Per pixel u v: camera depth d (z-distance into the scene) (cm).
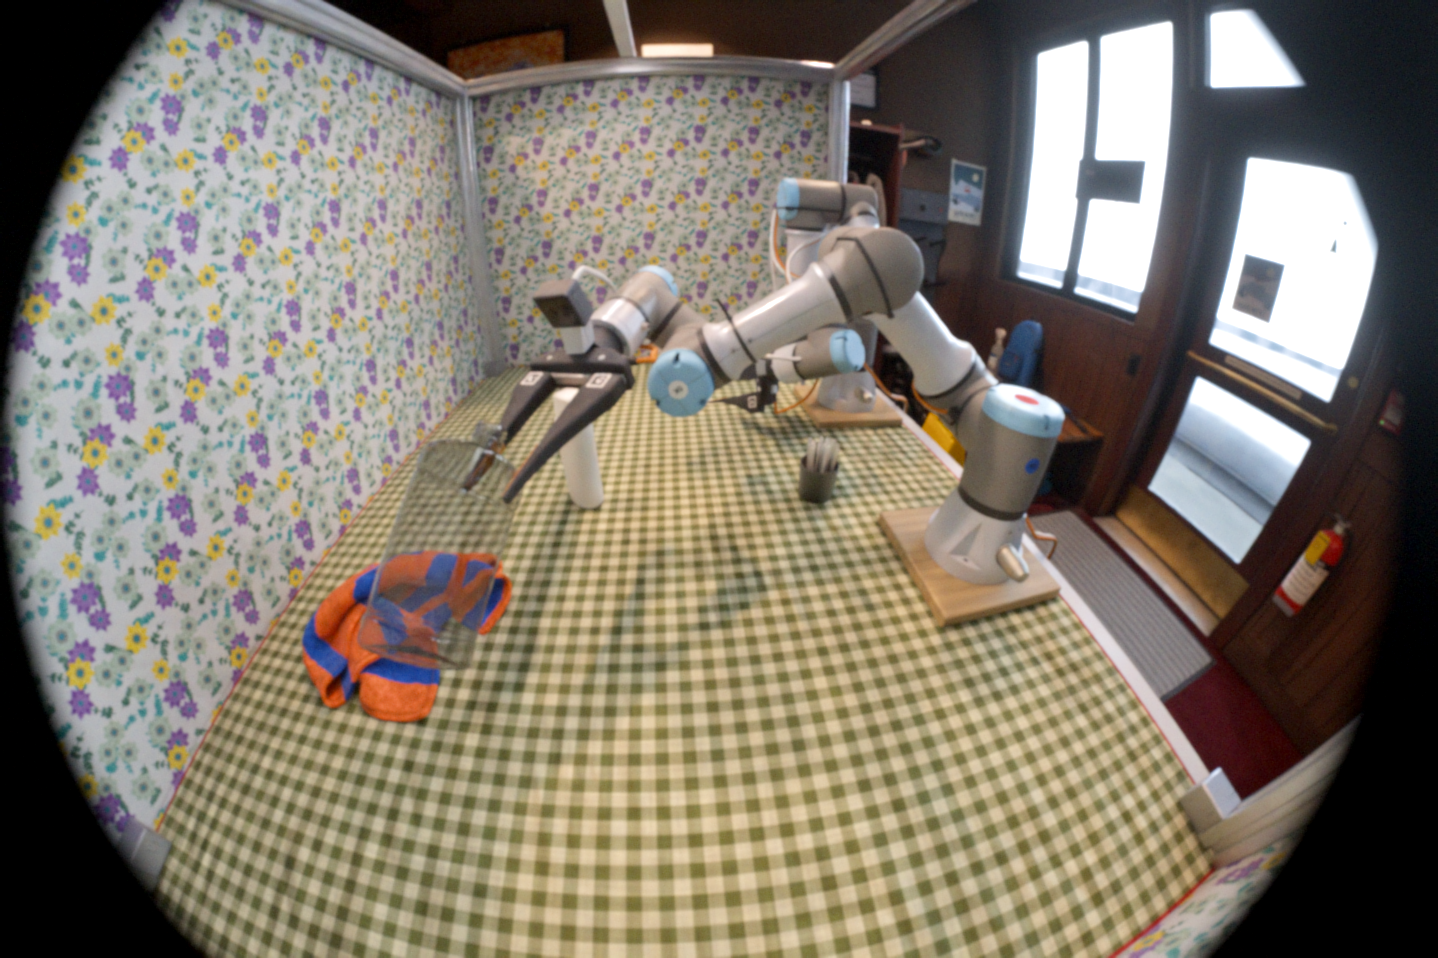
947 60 180.6
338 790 22.7
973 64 180.4
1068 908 14.4
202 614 25.7
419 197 70.0
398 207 63.4
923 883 19.4
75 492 12.8
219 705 24.8
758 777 28.2
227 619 29.0
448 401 89.7
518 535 53.8
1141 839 16.2
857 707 33.0
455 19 148.7
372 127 50.2
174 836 12.1
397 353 68.8
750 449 73.1
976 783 25.1
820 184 61.8
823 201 62.2
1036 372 207.7
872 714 32.2
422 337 77.6
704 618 42.7
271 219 34.5
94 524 14.5
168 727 17.6
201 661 24.2
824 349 58.6
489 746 29.3
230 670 27.7
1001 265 241.9
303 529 44.1
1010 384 216.6
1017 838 20.3
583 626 41.5
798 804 26.0
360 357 57.8
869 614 42.1
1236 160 73.0
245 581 32.8
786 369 65.0
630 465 69.1
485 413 89.2
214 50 16.6
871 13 166.7
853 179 181.7
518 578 47.1
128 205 14.5
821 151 93.5
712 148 92.1
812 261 68.3
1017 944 13.6
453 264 88.7
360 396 58.2
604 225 100.3
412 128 62.0
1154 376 136.3
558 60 173.6
